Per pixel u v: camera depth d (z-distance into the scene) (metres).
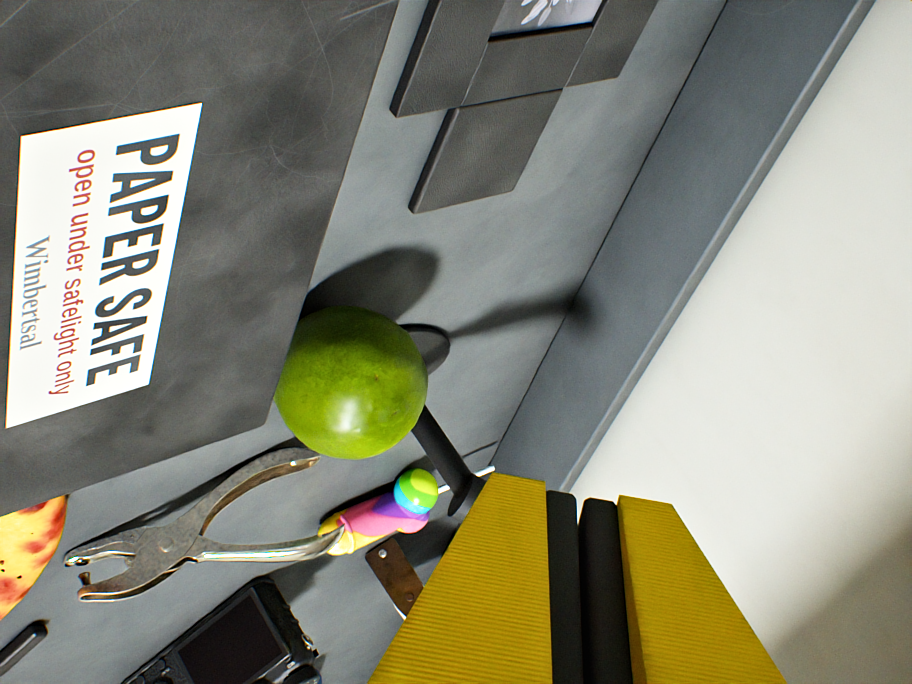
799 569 0.690
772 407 0.668
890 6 0.535
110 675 0.817
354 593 0.960
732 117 0.606
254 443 0.674
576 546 0.070
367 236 0.576
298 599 0.902
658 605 0.064
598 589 0.067
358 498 0.816
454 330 0.701
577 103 0.586
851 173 0.579
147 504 0.661
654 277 0.689
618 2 0.529
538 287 0.718
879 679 0.665
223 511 0.719
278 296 0.445
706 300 0.685
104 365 0.419
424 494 0.806
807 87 0.565
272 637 0.803
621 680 0.061
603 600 0.066
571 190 0.649
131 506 0.653
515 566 0.065
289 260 0.431
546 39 0.521
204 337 0.440
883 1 0.537
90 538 0.655
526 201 0.632
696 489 0.742
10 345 0.383
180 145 0.355
